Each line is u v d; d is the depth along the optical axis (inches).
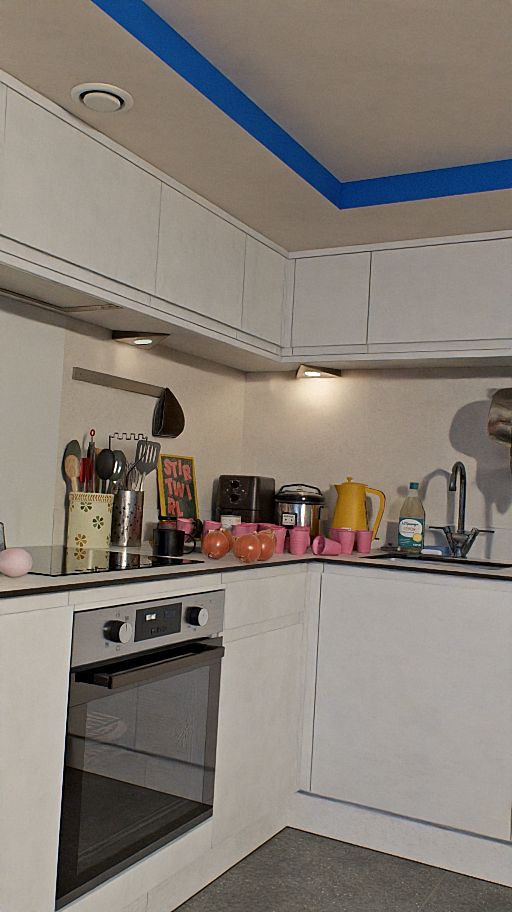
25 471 95.41
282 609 97.54
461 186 95.62
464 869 96.03
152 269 92.26
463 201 97.73
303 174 93.47
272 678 95.79
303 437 134.79
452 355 109.76
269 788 95.95
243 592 89.12
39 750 62.19
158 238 93.17
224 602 85.64
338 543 109.09
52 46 67.88
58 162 78.58
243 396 140.19
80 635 65.91
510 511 118.32
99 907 69.05
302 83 78.54
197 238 100.11
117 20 63.88
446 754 94.91
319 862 97.35
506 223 104.54
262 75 77.45
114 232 86.22
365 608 100.67
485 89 77.76
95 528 98.00
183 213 97.31
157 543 93.02
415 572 98.58
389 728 98.32
